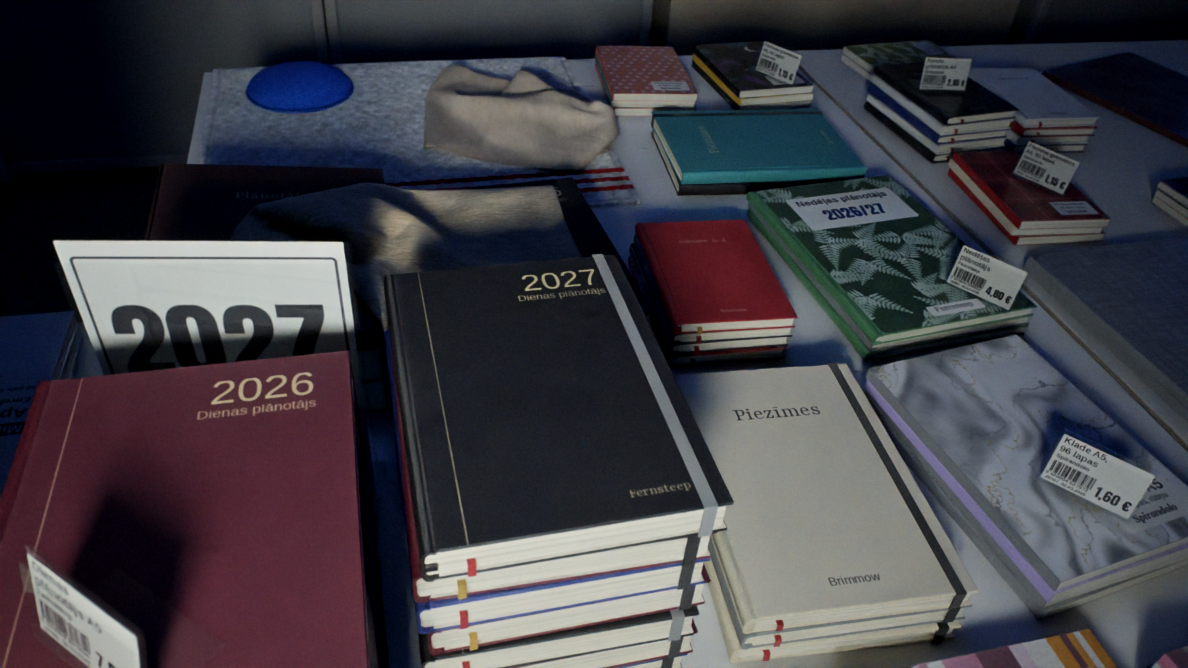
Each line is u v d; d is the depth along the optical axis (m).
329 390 0.444
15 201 1.901
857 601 0.524
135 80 1.867
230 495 0.390
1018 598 0.589
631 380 0.493
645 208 0.938
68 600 0.308
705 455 0.453
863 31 2.215
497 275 0.560
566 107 1.018
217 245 0.473
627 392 0.486
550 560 0.423
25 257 1.752
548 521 0.414
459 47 1.996
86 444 0.406
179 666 0.327
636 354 0.510
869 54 1.274
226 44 1.867
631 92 1.088
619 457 0.448
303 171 0.783
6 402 0.689
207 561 0.363
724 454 0.608
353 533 0.379
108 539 0.367
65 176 1.992
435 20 1.945
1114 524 0.592
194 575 0.357
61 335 0.754
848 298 0.783
